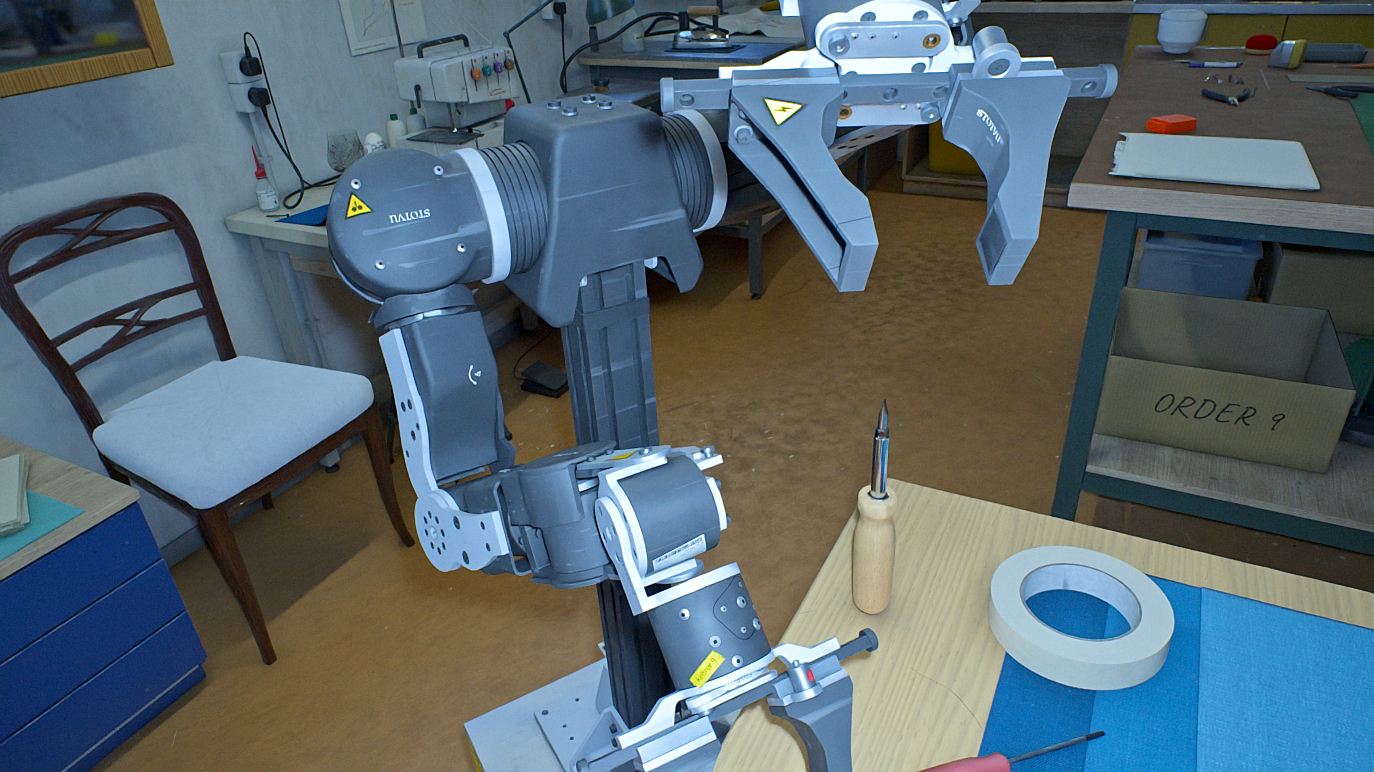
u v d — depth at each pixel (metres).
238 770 1.626
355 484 2.424
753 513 2.218
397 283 0.605
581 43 3.234
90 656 1.553
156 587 1.640
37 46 1.578
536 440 2.574
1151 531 2.079
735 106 0.327
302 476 2.455
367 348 2.592
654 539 0.460
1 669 1.425
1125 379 1.879
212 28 1.998
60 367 1.763
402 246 0.604
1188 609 0.640
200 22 1.971
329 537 2.223
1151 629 0.592
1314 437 1.766
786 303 3.336
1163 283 2.502
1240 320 2.091
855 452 2.433
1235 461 1.848
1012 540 0.720
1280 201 1.408
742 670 0.446
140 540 1.595
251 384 1.918
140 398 1.911
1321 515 1.688
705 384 2.816
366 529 2.244
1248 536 2.045
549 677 1.782
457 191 0.624
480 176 0.629
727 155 0.734
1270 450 1.816
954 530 0.735
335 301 2.455
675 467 0.481
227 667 1.852
